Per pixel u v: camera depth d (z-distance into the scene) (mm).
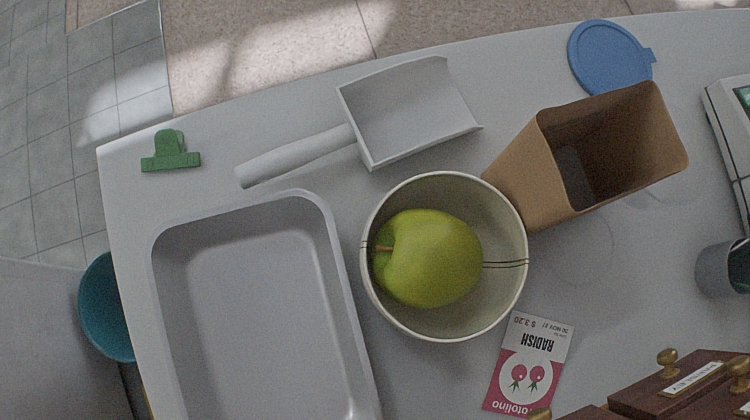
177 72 1500
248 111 533
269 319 497
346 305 447
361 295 503
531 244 511
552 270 507
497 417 482
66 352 1048
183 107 1480
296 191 463
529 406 482
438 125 527
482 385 488
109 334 1208
